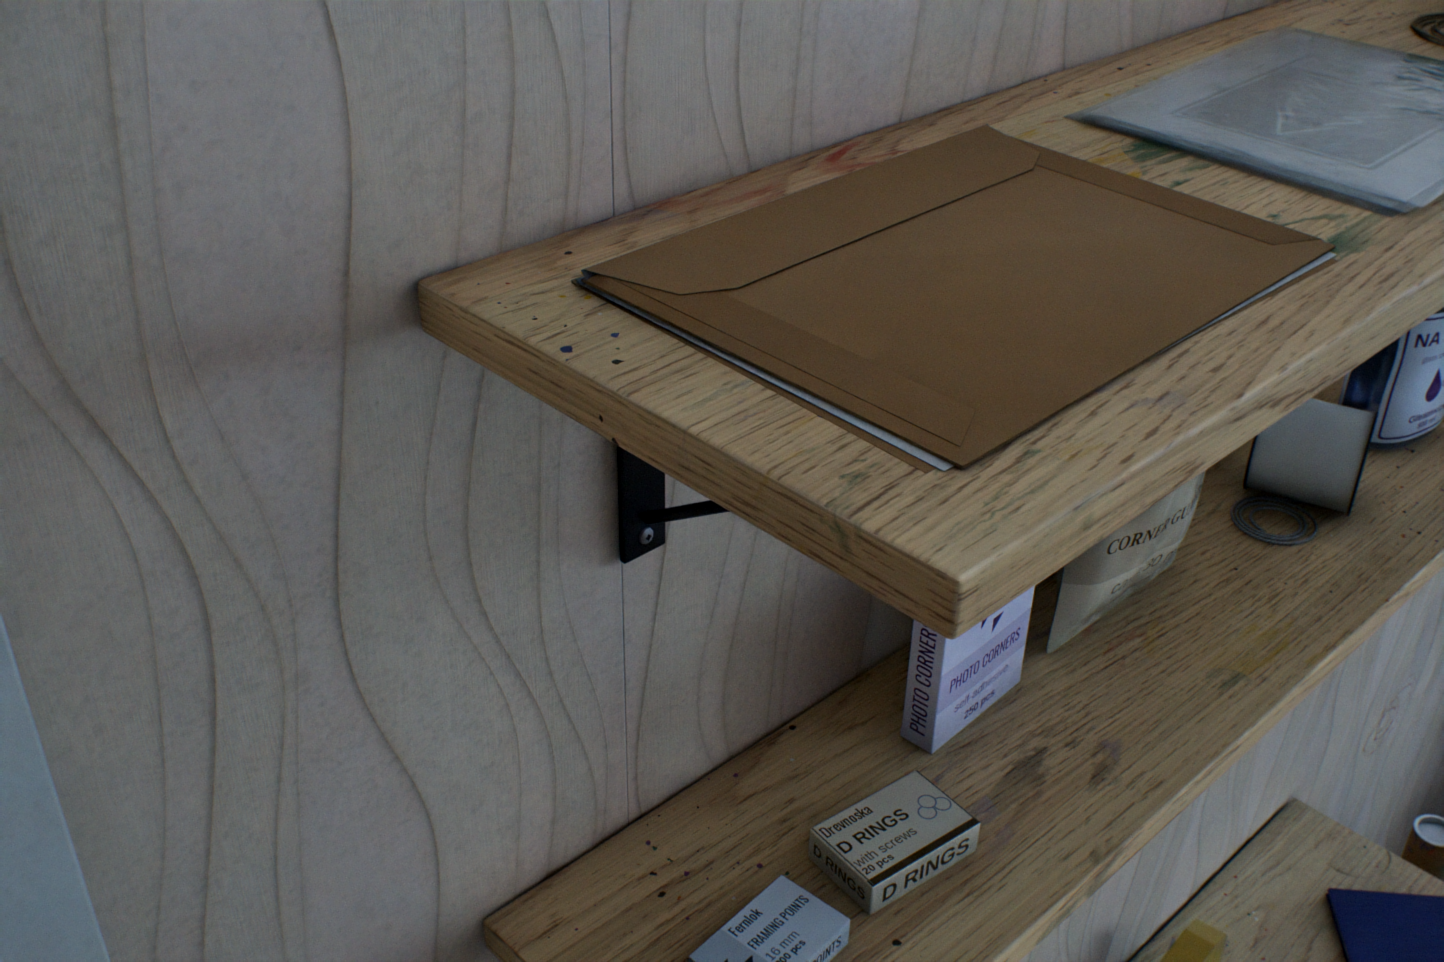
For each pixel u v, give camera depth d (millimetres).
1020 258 519
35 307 419
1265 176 610
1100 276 508
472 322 489
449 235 512
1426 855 1732
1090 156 625
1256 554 938
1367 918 1464
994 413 426
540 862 695
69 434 442
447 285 503
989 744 783
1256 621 878
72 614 467
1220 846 1510
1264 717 806
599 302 494
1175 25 798
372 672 570
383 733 587
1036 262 517
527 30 501
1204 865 1496
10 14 382
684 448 427
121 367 445
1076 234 539
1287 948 1446
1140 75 728
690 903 687
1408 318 525
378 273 498
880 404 428
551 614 630
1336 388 1132
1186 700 816
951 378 443
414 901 642
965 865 710
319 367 496
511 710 637
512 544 596
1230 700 816
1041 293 495
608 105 539
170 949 552
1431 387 1030
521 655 627
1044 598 895
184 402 465
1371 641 1612
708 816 735
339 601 544
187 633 501
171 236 440
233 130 440
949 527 383
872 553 383
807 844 720
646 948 664
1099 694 819
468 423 554
